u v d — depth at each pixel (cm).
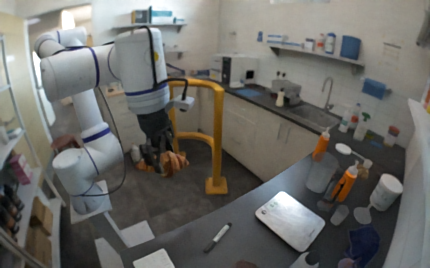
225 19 250.9
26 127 117.8
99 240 111.8
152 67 30.2
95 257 98.0
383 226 45.7
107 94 179.1
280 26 178.3
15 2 76.2
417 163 56.1
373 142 104.7
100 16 163.6
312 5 137.0
